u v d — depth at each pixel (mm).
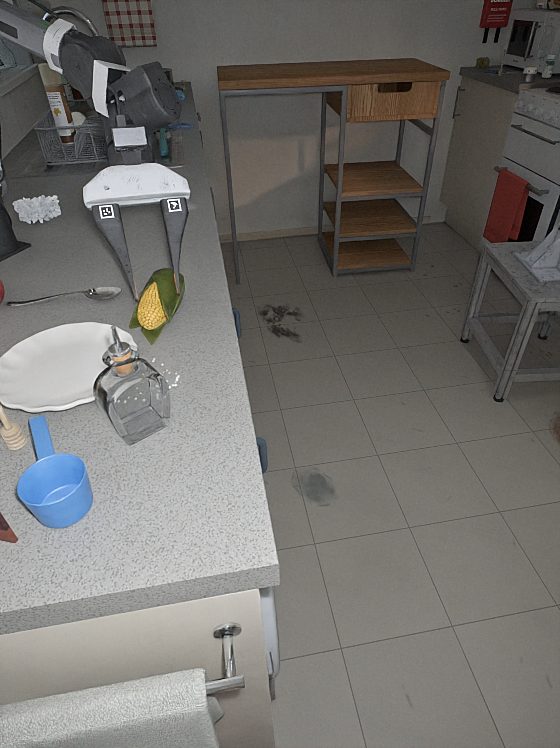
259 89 2113
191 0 2355
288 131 2802
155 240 982
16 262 918
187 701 436
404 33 2596
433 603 1306
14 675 478
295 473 1660
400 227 2637
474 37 2665
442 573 1371
